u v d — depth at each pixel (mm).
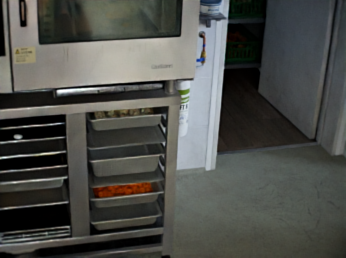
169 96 2365
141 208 2762
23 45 2065
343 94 3528
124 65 2207
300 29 3845
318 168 3583
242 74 4888
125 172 2517
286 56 4070
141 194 2531
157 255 2795
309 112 3867
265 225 3044
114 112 2453
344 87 3506
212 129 3389
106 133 2492
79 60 2150
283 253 2841
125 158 2431
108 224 2581
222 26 3108
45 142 2426
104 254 2650
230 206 3188
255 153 3718
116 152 2664
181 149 3398
